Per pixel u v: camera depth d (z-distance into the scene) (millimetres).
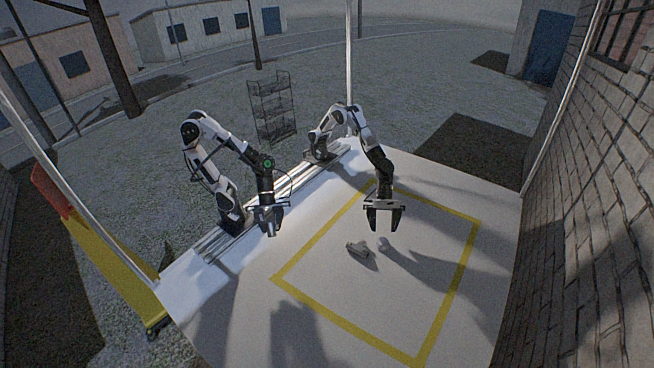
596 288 571
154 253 1958
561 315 704
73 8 2999
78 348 1250
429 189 1118
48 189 756
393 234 925
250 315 692
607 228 630
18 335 1221
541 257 1155
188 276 786
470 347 600
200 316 679
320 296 744
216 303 716
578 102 1305
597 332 480
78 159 3515
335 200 1073
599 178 791
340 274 803
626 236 516
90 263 1831
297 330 662
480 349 592
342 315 696
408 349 613
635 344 342
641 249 438
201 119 633
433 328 652
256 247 888
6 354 1096
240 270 813
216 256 835
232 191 841
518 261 1557
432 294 735
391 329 659
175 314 677
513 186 2583
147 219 2289
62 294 1555
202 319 672
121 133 4213
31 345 1189
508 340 1061
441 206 1031
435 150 3157
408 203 1050
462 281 761
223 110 4542
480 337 618
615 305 458
